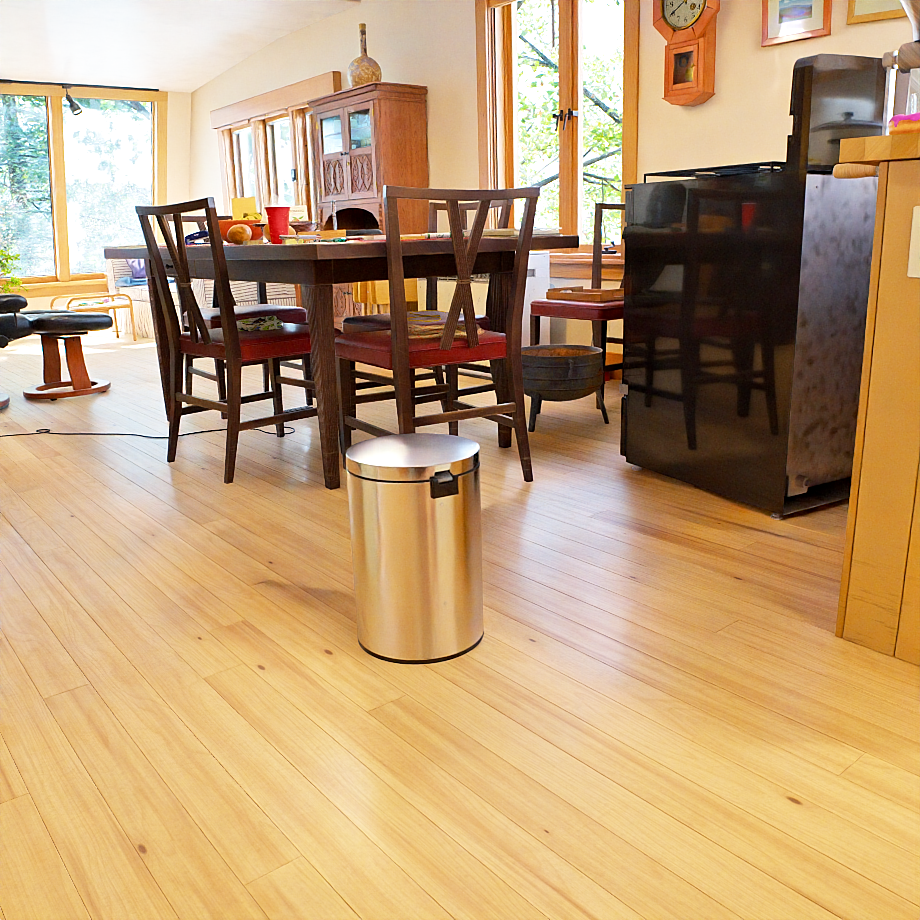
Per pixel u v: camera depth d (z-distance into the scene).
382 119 4.976
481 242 2.524
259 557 2.080
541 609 1.754
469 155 4.954
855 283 2.155
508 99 4.791
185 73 7.125
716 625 1.658
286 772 1.236
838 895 0.969
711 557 2.001
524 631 1.659
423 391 2.917
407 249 2.361
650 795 1.163
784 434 2.168
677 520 2.261
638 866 1.031
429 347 2.452
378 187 5.083
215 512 2.431
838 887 0.981
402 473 1.446
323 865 1.048
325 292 2.455
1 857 1.064
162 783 1.214
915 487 1.423
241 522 2.340
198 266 3.074
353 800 1.171
